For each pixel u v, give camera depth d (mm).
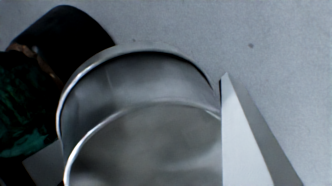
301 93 203
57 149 455
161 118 143
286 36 191
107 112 140
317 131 210
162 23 239
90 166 148
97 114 143
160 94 142
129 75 151
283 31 190
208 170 165
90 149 143
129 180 157
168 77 151
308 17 179
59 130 175
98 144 143
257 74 214
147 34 252
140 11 245
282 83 207
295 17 182
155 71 153
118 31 269
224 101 148
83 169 148
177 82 150
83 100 153
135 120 141
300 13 180
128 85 147
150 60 159
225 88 154
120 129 141
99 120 139
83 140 139
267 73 210
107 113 140
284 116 218
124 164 151
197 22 221
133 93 143
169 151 153
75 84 164
